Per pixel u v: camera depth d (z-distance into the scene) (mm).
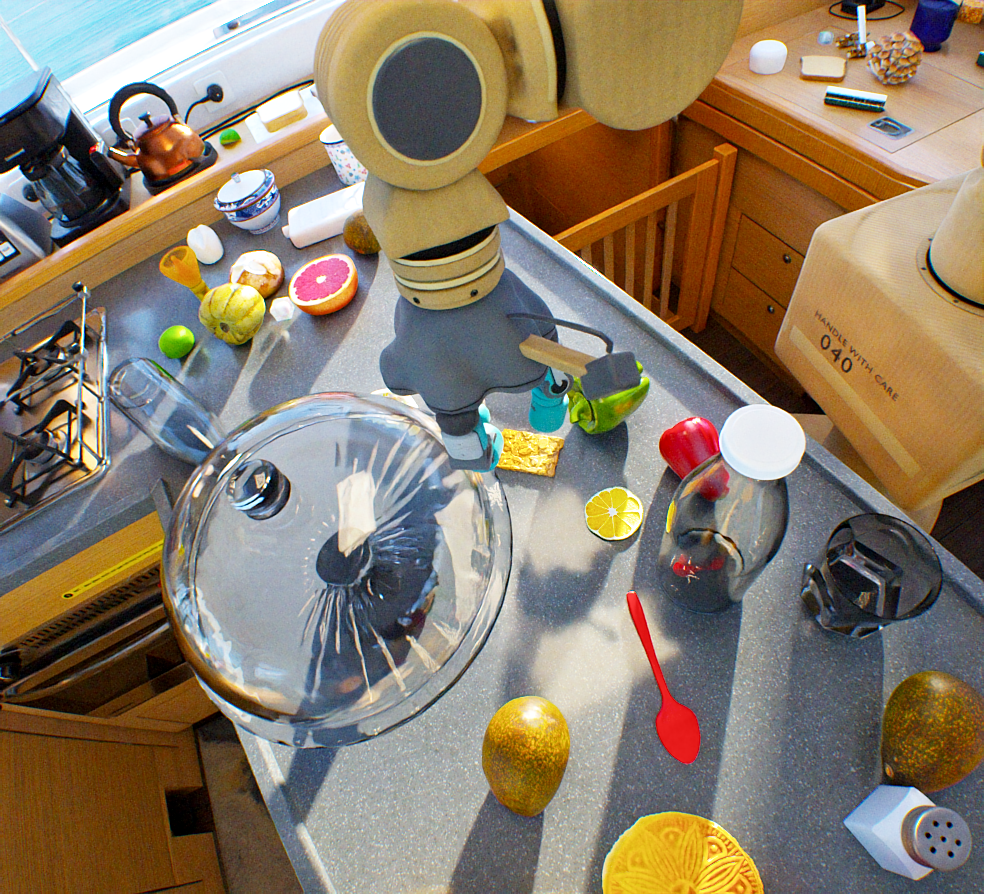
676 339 638
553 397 363
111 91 1669
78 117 1007
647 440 592
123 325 943
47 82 925
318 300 781
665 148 1459
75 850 899
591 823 417
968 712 337
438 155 205
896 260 648
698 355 619
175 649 1112
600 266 2189
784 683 439
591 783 432
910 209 689
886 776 372
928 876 341
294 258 927
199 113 1222
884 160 920
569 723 461
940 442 627
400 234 232
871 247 669
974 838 345
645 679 467
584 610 511
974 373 548
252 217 945
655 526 539
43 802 896
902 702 367
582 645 494
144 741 1233
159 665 1033
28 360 940
